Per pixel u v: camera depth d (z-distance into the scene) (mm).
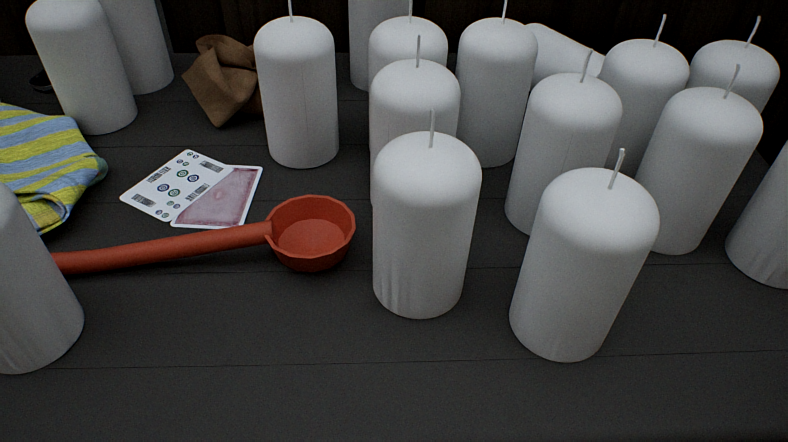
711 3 777
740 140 378
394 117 405
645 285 434
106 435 337
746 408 359
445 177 326
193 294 419
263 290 423
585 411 356
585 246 305
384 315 408
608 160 494
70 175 467
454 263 372
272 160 539
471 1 769
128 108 571
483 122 502
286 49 448
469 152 346
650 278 440
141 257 418
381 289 403
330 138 523
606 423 350
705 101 391
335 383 367
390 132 416
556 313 349
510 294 425
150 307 409
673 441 347
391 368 377
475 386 368
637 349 390
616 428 348
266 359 378
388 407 356
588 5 775
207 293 420
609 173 327
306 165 527
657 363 383
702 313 415
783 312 417
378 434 343
